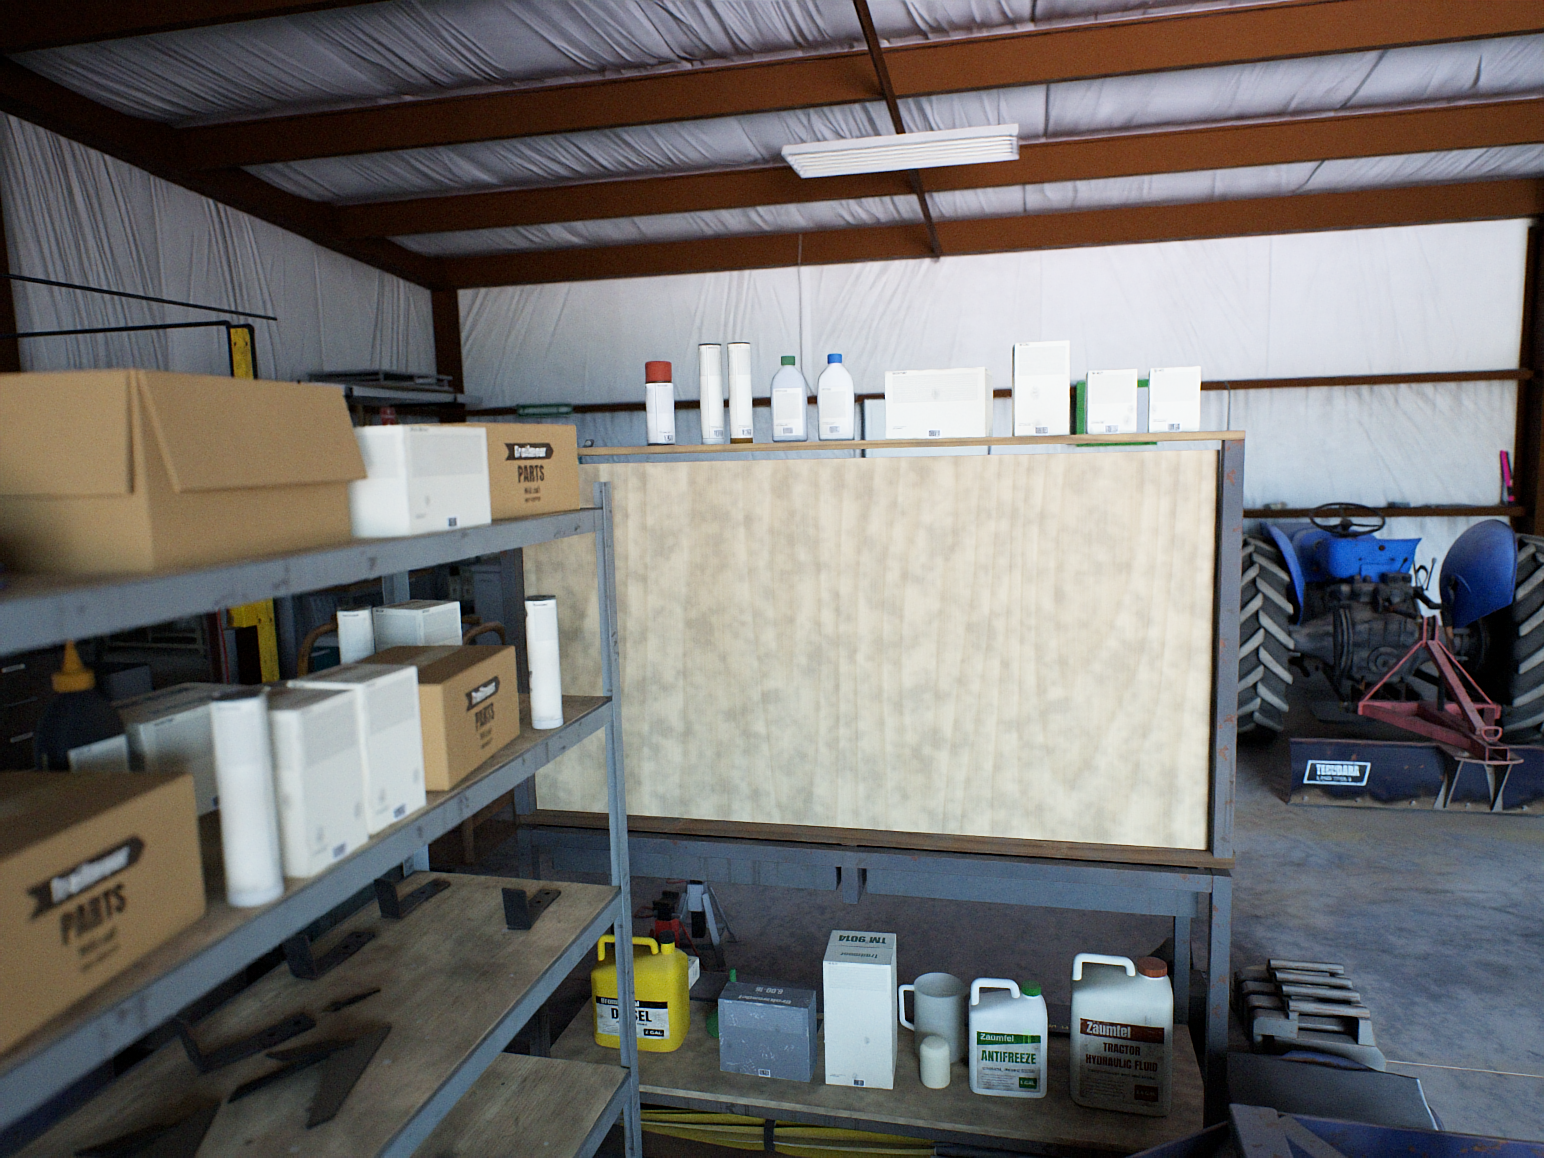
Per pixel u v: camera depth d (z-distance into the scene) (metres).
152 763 1.356
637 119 5.814
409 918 1.994
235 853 1.127
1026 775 2.343
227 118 6.363
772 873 2.546
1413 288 7.896
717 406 2.432
